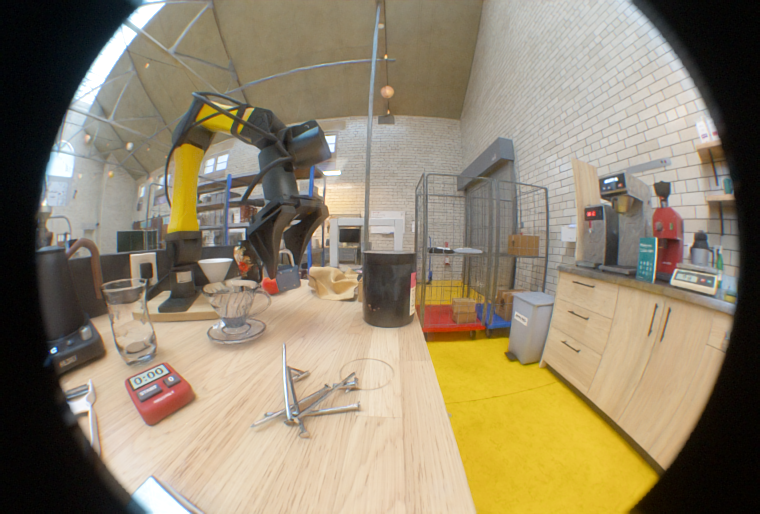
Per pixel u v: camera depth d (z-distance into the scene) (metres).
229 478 0.054
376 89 4.472
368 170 1.828
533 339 1.400
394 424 0.138
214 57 2.601
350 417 0.144
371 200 5.440
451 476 0.082
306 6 2.140
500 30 1.944
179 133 0.247
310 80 4.084
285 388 0.147
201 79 2.306
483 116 3.622
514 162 2.757
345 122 5.273
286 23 2.450
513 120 2.558
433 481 0.080
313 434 0.119
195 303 0.314
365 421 0.140
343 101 4.784
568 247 1.751
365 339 0.299
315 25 2.672
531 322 1.408
